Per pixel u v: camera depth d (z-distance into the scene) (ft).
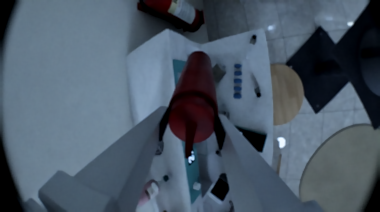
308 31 2.429
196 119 0.373
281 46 2.934
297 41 2.655
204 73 0.511
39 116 0.701
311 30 2.375
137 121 1.544
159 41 1.163
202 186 1.772
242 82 1.442
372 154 1.457
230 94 1.555
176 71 1.156
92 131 1.169
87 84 1.152
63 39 0.896
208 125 0.382
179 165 1.191
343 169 2.011
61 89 0.904
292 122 2.963
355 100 1.833
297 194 2.859
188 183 1.197
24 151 0.537
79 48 1.060
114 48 1.444
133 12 1.674
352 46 0.737
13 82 0.493
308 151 2.700
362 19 0.600
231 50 1.480
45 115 0.753
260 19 3.144
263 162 0.194
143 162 0.188
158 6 1.603
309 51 2.476
